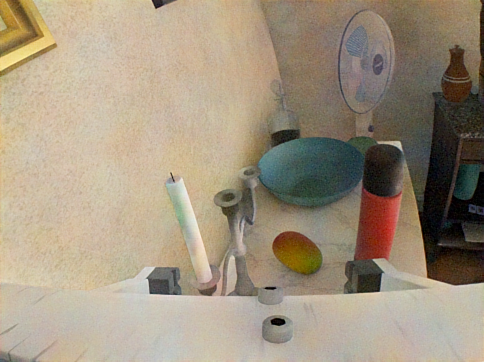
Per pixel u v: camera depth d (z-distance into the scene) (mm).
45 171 356
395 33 785
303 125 1397
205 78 643
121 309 74
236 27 832
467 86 579
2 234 323
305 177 729
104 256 431
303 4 1010
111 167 431
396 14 734
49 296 91
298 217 657
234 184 782
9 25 290
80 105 386
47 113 353
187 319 61
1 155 317
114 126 432
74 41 374
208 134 652
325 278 500
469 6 473
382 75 849
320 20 1003
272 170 772
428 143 917
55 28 352
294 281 540
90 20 391
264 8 1148
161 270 121
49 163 359
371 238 406
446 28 596
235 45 811
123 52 440
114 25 425
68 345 62
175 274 119
